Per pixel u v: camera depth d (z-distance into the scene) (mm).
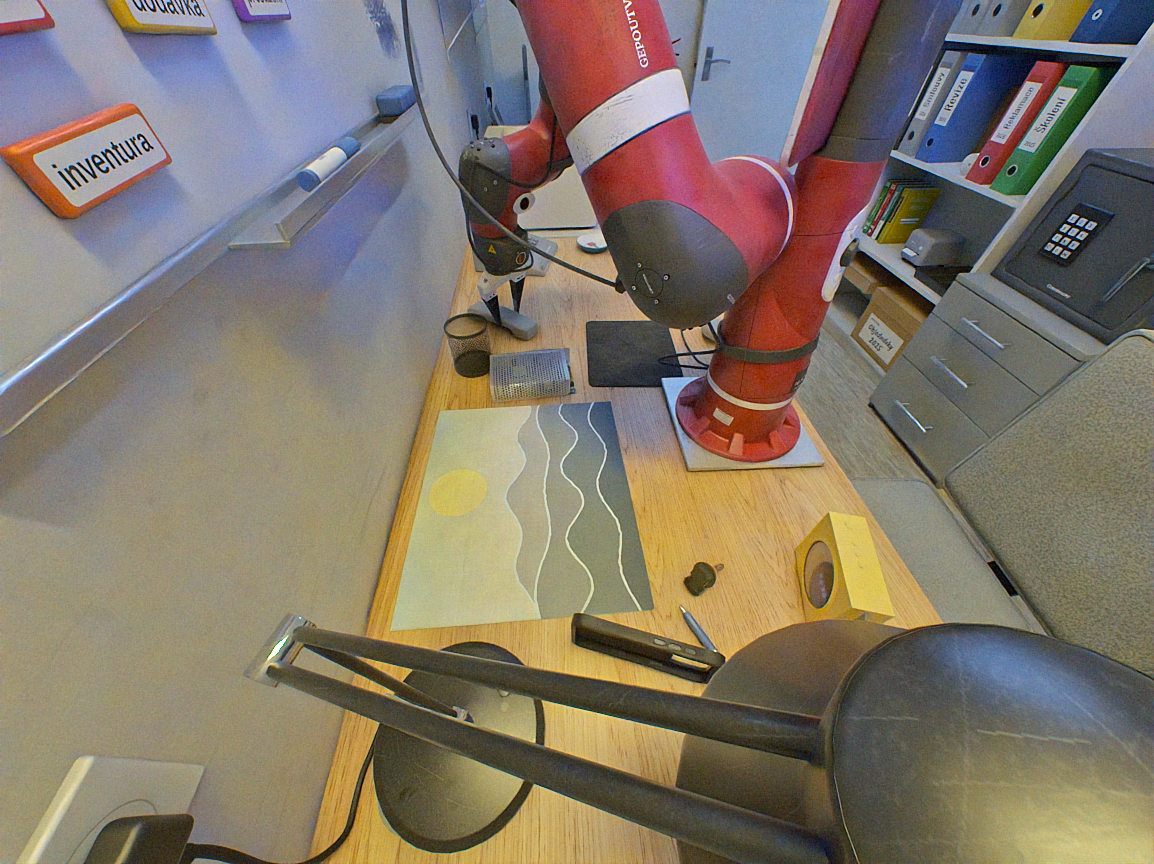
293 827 337
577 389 767
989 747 51
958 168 1502
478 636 468
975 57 1348
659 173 319
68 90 193
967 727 53
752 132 2603
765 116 2545
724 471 631
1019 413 1176
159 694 233
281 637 208
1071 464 676
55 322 184
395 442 609
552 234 1309
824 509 582
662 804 81
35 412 184
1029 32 1193
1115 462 623
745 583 509
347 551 453
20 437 179
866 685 62
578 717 414
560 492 604
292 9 383
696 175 327
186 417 263
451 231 1064
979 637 61
